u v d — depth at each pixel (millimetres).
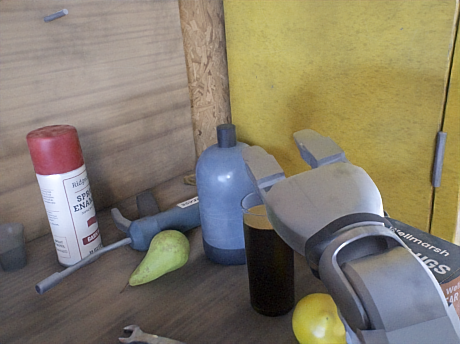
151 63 837
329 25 792
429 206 775
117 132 817
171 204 828
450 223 760
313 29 816
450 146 717
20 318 581
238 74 983
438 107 710
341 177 357
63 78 726
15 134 695
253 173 402
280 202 353
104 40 762
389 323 260
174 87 887
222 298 575
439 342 261
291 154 950
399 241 301
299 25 834
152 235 671
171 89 883
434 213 773
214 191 593
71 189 626
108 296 600
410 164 771
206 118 1011
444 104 707
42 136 599
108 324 552
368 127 802
